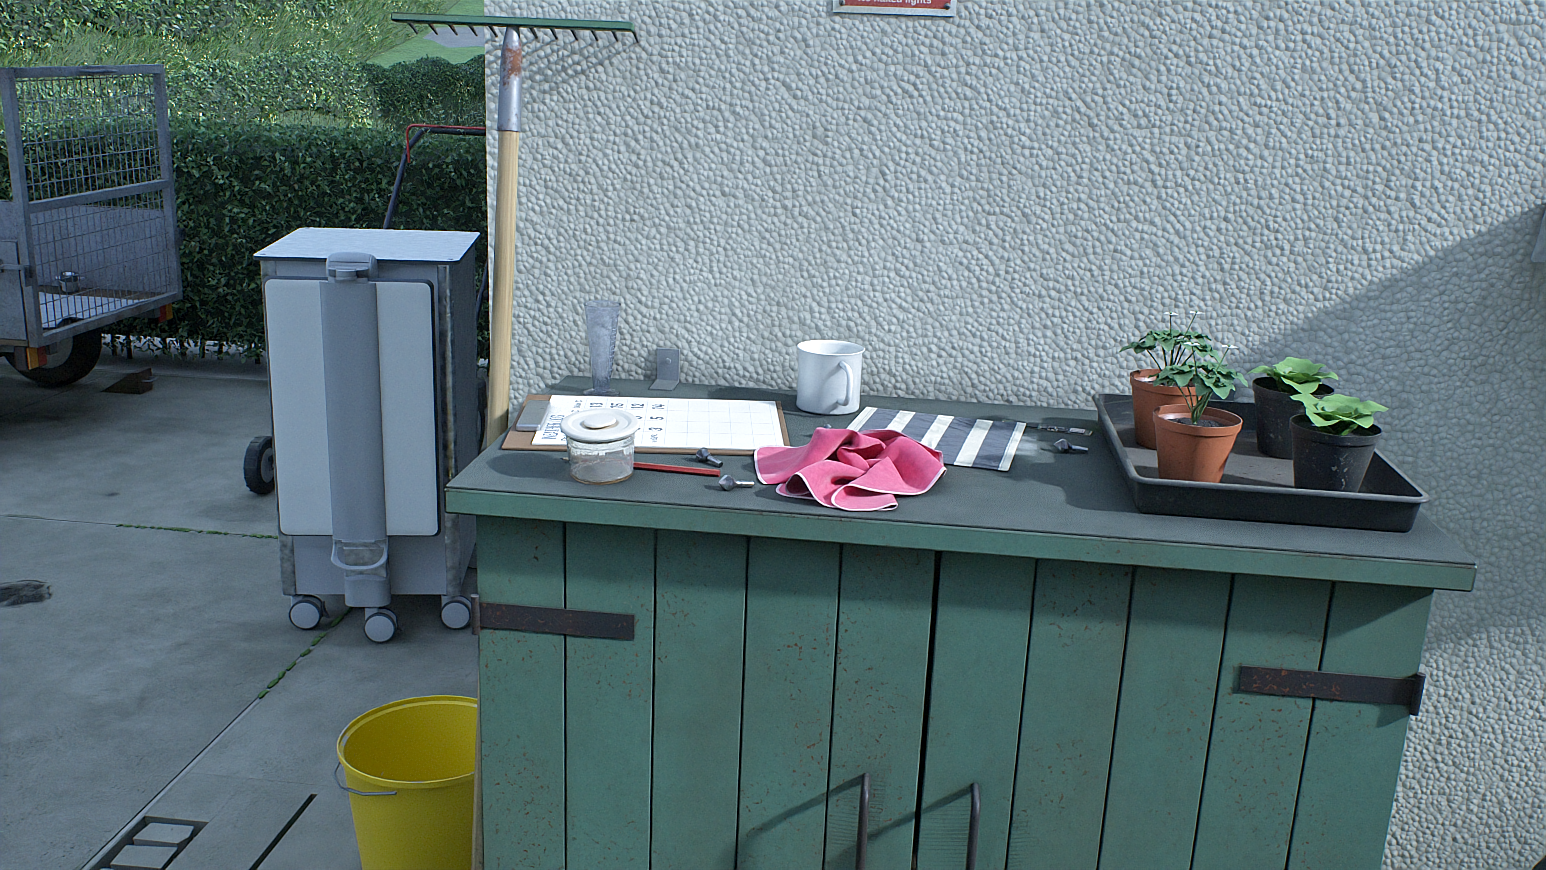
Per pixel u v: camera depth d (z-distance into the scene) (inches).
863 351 66.55
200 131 202.16
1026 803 56.22
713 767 57.39
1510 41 62.84
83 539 144.23
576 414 55.80
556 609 56.10
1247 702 53.92
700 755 57.30
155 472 166.30
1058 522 52.67
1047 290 68.33
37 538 143.99
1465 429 67.91
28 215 158.84
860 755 56.46
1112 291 67.98
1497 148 64.16
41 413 188.65
